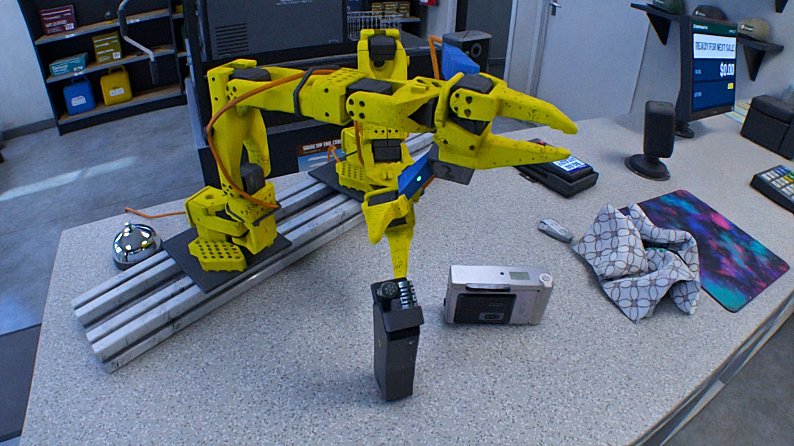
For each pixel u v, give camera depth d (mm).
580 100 3033
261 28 1788
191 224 550
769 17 1622
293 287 582
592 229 641
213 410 422
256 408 429
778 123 1046
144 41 3589
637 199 799
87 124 3456
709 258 646
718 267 627
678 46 2136
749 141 1142
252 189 484
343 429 416
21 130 3387
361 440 407
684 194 821
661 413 421
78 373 434
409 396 452
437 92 335
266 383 456
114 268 592
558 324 538
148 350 477
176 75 3925
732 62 1017
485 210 747
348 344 507
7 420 1225
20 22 2945
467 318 525
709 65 943
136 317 474
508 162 331
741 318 534
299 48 1876
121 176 2718
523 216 736
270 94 373
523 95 308
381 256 640
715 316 540
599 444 397
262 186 499
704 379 454
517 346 509
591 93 2919
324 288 582
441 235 686
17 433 1194
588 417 425
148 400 421
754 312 542
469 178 478
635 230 596
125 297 505
